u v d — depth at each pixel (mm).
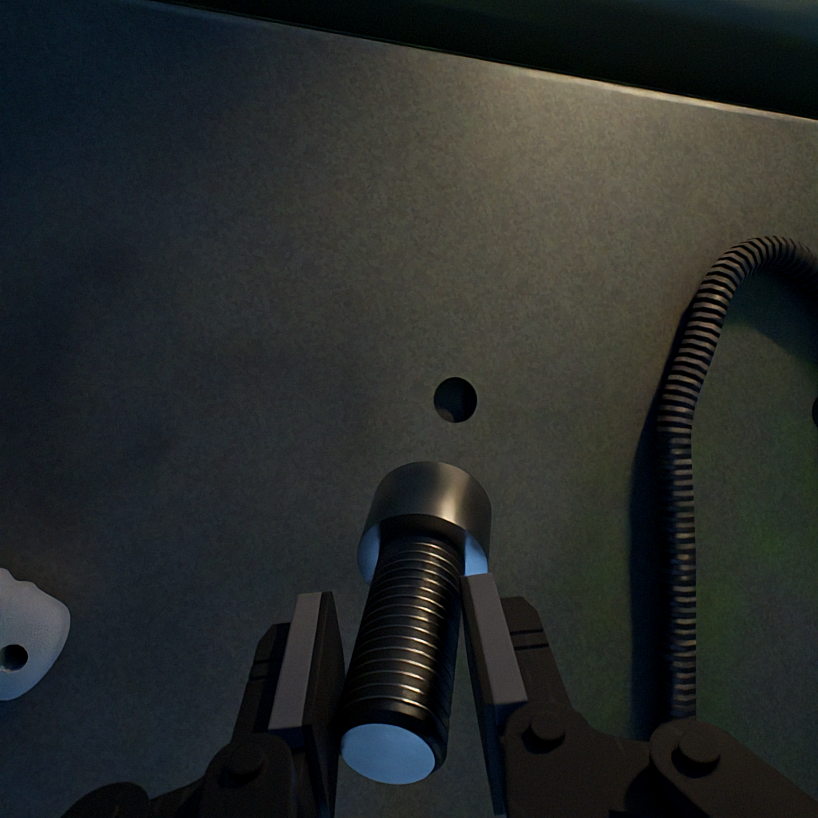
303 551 262
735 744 86
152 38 257
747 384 322
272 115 268
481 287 288
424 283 281
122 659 242
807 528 327
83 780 237
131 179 252
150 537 247
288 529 261
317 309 268
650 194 313
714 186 323
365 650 121
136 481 247
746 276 310
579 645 291
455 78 290
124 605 244
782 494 324
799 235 335
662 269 313
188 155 258
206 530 253
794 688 320
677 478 291
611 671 295
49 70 246
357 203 275
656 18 347
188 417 253
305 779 97
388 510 146
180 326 254
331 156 273
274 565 259
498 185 292
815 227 338
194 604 250
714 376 317
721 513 314
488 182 291
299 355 265
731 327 321
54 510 239
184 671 248
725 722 309
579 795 81
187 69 260
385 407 274
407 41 371
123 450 246
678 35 361
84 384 244
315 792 102
